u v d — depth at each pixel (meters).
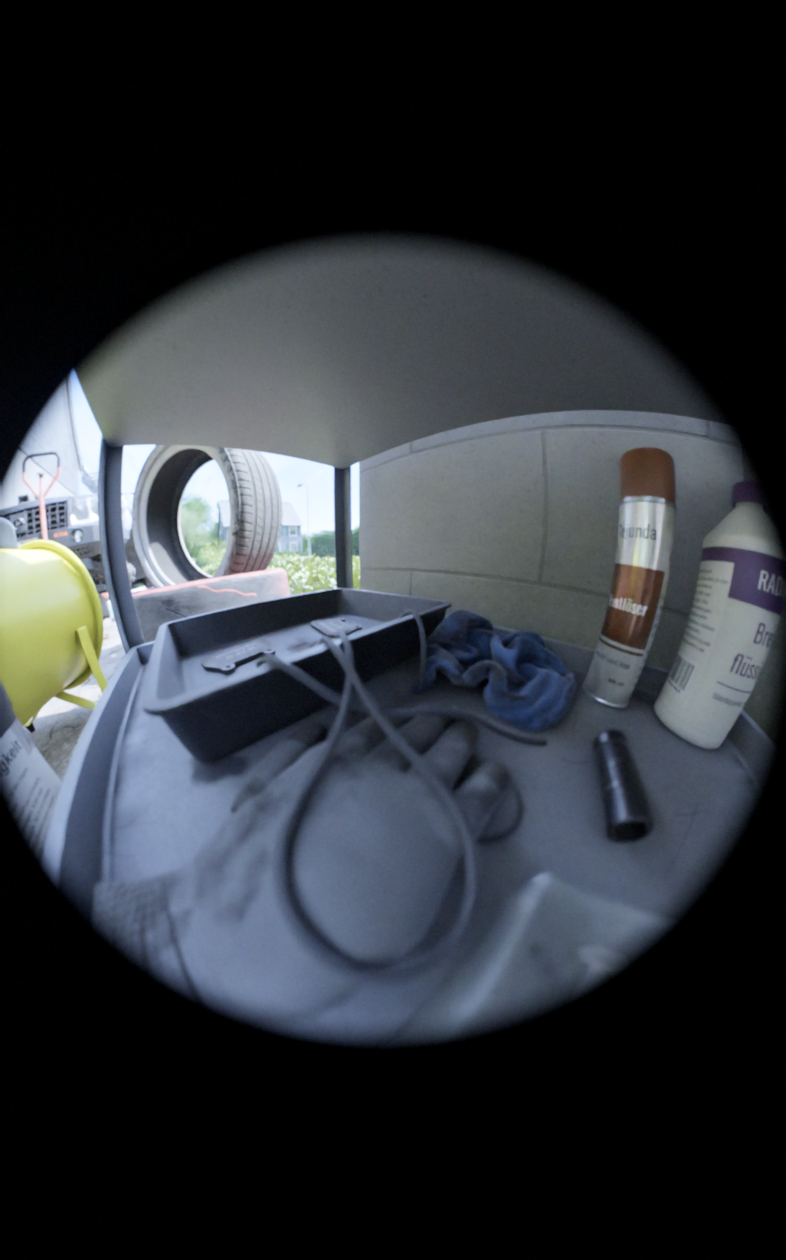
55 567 0.150
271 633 0.358
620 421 0.122
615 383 0.069
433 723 0.125
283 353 0.099
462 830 0.065
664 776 0.070
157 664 0.119
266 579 0.609
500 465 0.266
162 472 0.487
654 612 0.112
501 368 0.112
